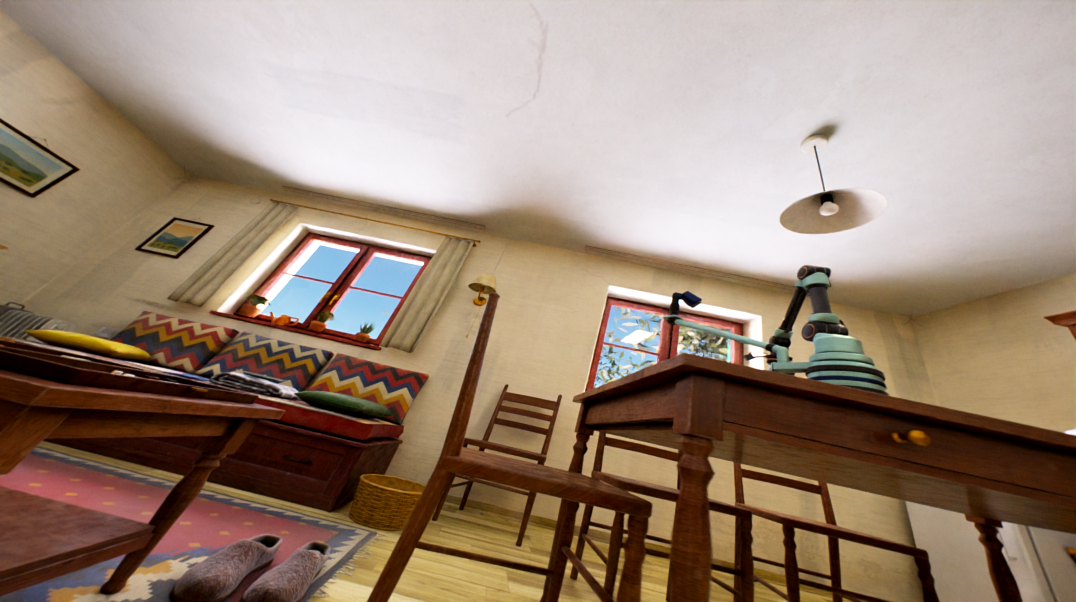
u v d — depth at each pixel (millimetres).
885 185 1833
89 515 678
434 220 3110
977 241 2044
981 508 862
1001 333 2331
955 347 2548
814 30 1298
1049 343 2103
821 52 1356
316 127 2336
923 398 2548
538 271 2944
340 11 1602
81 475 1188
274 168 2891
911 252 2238
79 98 2413
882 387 787
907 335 2836
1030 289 2272
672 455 1541
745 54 1418
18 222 2347
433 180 2594
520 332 2626
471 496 2034
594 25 1435
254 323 2534
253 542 831
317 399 1679
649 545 1951
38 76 2208
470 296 2768
